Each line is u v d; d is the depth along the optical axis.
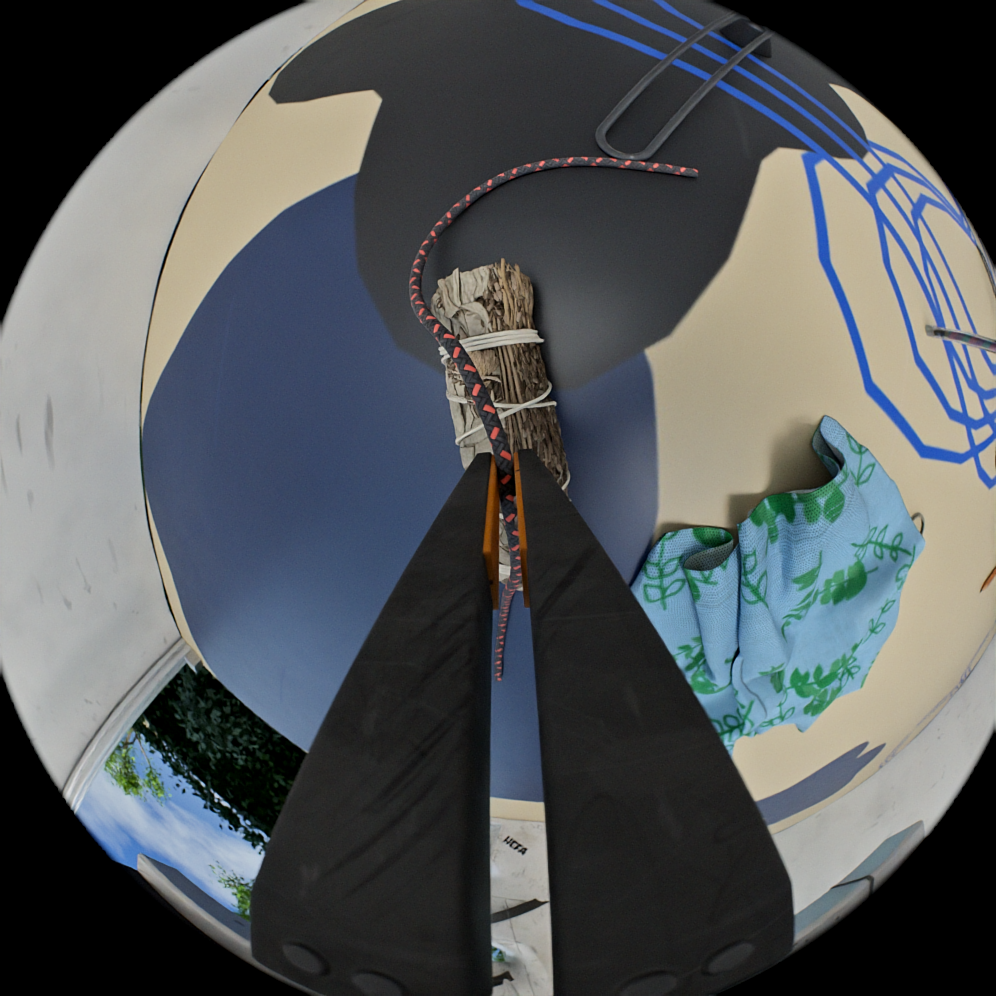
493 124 0.087
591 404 0.133
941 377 0.066
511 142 0.091
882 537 0.114
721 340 0.111
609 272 0.111
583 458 0.142
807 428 0.113
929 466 0.089
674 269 0.104
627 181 0.091
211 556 0.239
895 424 0.094
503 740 0.239
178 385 0.175
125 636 0.248
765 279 0.094
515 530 0.098
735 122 0.057
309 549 0.196
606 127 0.076
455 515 0.067
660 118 0.070
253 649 0.288
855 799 0.247
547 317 0.123
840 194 0.054
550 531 0.059
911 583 0.116
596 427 0.136
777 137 0.052
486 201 0.106
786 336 0.101
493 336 0.102
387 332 0.136
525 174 0.098
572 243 0.108
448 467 0.155
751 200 0.079
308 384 0.153
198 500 0.214
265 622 0.252
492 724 0.231
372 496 0.170
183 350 0.162
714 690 0.162
